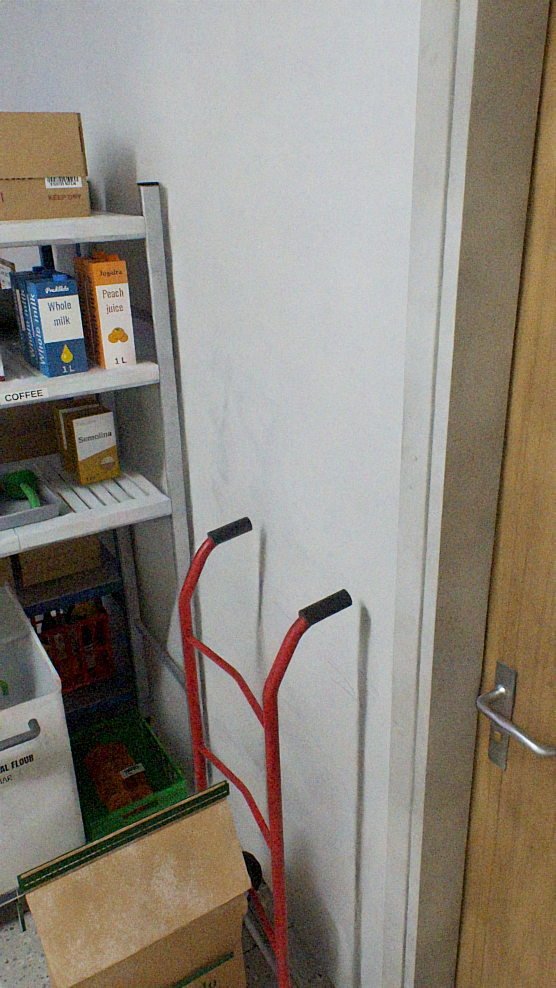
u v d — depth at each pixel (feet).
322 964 6.193
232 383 5.216
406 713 4.184
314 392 4.327
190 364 5.766
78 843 6.588
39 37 7.039
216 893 4.877
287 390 4.587
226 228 4.789
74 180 5.362
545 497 3.491
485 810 4.431
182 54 4.774
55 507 5.915
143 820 4.811
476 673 4.137
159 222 5.450
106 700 8.681
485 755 4.312
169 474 6.170
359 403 3.969
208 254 5.087
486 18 2.808
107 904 4.641
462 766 4.365
